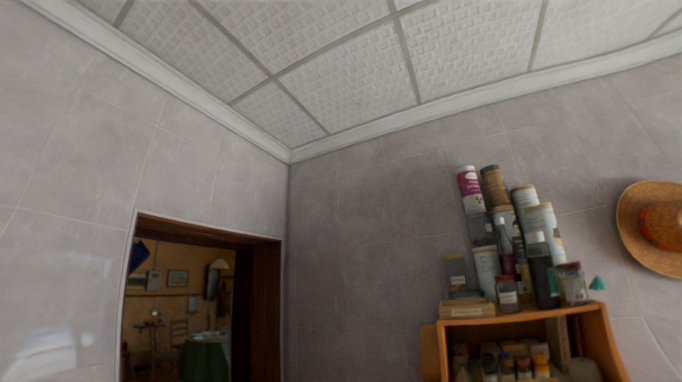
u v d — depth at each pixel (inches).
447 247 39.57
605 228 27.23
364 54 35.59
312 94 43.92
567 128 34.03
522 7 25.72
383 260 44.66
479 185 39.82
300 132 55.96
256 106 46.07
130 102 29.74
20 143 17.15
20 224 16.39
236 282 59.25
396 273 42.64
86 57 23.64
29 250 16.64
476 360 30.64
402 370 36.53
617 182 27.59
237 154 49.03
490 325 32.17
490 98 42.21
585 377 16.23
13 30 17.67
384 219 47.15
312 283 50.87
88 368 18.39
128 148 28.92
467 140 43.24
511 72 38.04
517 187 33.27
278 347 47.61
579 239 29.12
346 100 46.00
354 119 52.09
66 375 16.72
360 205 50.88
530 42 31.21
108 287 23.23
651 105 26.89
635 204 24.94
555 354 22.20
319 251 52.51
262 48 33.40
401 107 48.53
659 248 22.26
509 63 36.07
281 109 47.54
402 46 34.05
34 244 17.09
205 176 40.65
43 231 18.01
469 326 33.67
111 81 27.09
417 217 43.90
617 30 26.09
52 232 18.80
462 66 37.62
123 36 26.45
